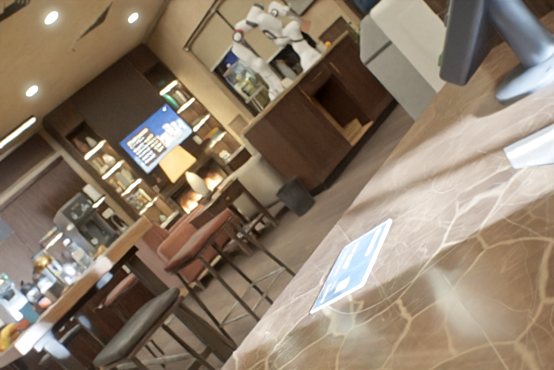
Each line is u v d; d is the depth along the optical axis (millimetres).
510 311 254
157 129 8422
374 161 4612
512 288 267
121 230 7928
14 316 7052
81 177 8119
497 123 460
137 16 7467
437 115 627
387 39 4128
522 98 459
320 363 363
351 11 6294
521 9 458
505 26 465
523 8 459
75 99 8110
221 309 4585
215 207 5317
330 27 6486
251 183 5605
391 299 358
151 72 9031
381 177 603
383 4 2971
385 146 4732
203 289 5738
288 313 486
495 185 372
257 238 5793
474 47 471
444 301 307
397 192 521
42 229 7706
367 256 448
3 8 4321
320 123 5216
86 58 7222
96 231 7620
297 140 5061
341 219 593
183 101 8939
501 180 370
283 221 5498
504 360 232
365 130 5436
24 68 5782
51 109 7881
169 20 8109
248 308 2951
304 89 5236
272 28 5053
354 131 5472
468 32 460
